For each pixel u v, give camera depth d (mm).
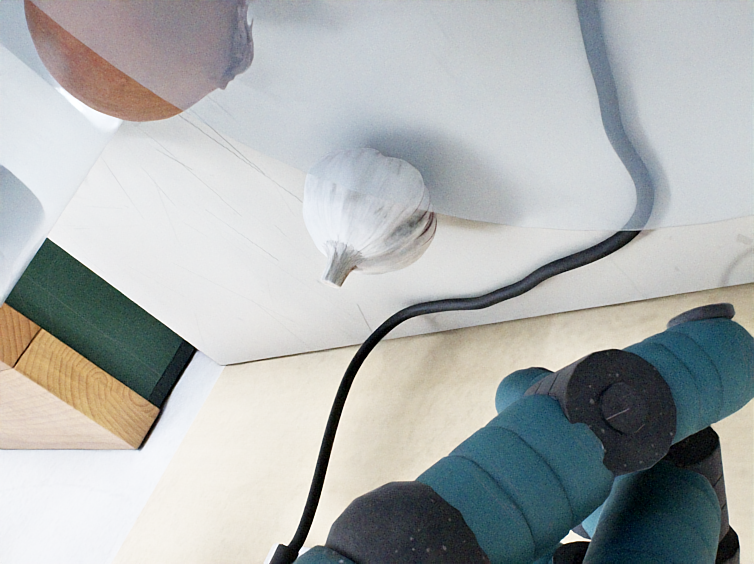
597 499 115
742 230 309
